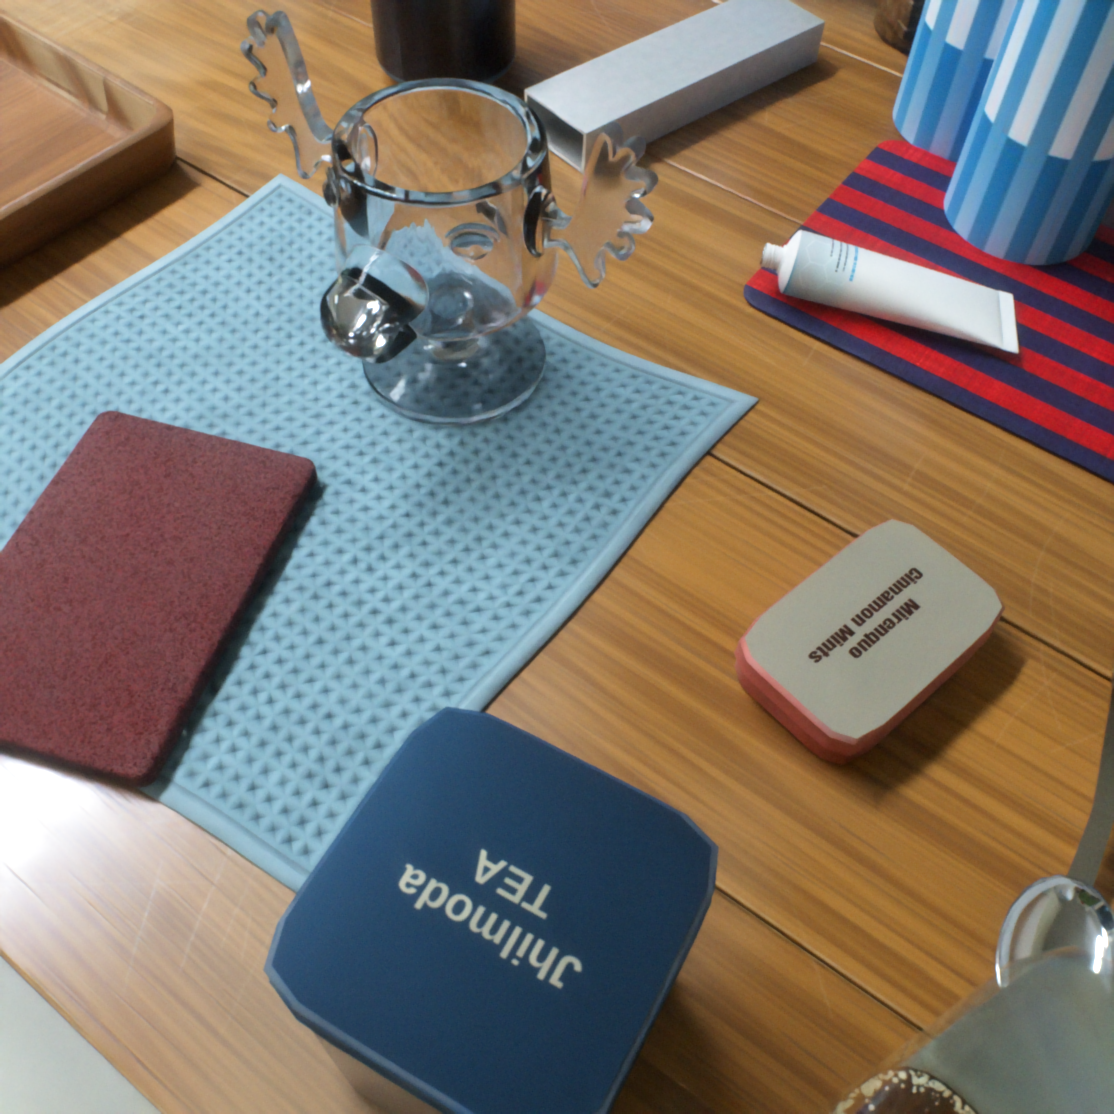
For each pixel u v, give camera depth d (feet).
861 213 1.872
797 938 1.182
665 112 1.948
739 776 1.286
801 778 1.287
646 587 1.433
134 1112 1.932
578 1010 0.799
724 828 1.249
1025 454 1.584
